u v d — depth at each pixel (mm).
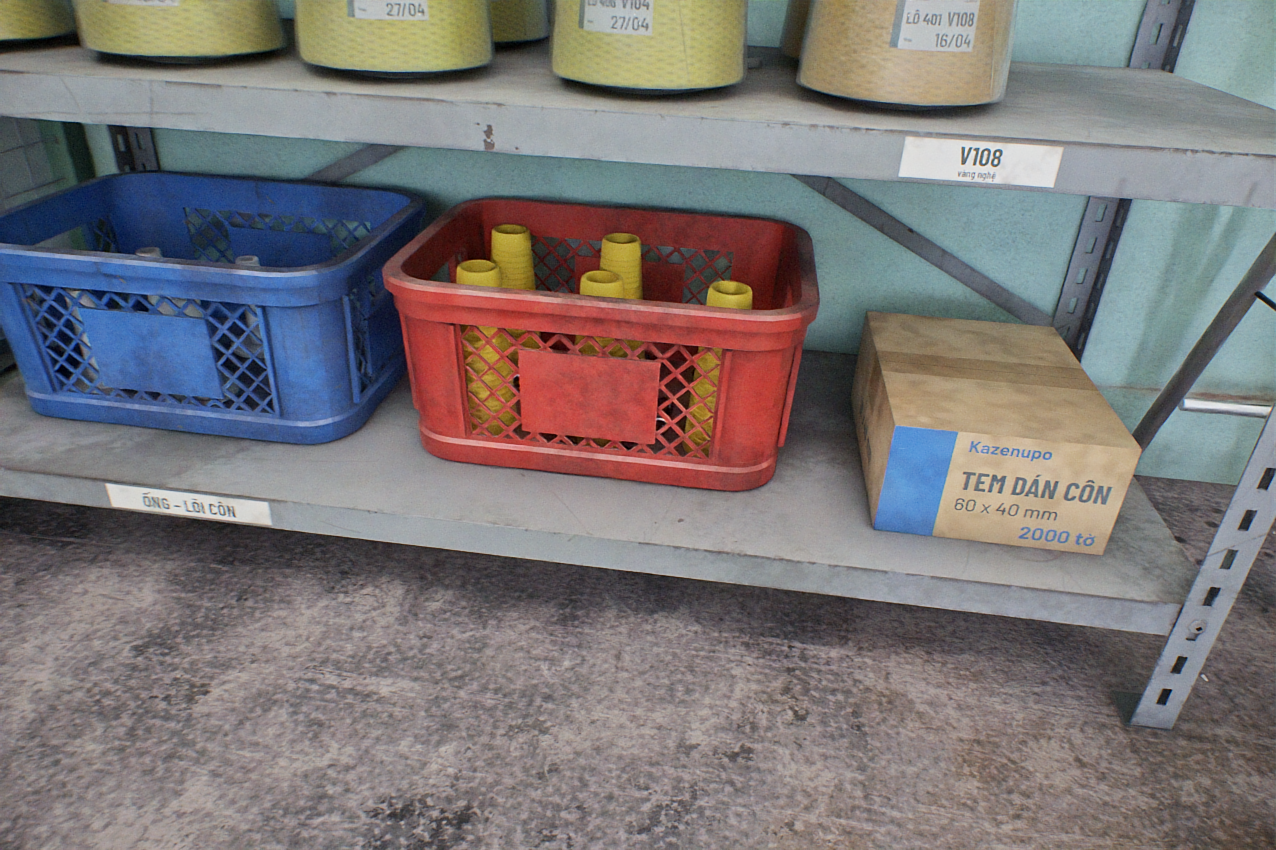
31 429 885
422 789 698
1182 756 757
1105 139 570
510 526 775
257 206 1043
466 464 861
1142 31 911
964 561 757
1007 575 743
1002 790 719
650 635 861
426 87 641
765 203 1056
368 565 936
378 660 817
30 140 1131
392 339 971
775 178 1040
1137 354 1083
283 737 737
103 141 1135
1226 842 685
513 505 803
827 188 1033
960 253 1053
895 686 815
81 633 832
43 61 675
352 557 947
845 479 864
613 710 776
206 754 719
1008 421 752
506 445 844
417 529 791
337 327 837
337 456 864
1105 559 768
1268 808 714
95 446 862
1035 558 765
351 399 889
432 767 717
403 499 805
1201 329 1057
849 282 1089
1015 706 799
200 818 668
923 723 778
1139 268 1033
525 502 808
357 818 673
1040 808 706
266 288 783
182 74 648
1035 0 916
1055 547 775
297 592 895
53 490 829
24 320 840
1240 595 951
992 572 746
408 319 803
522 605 891
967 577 738
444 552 961
